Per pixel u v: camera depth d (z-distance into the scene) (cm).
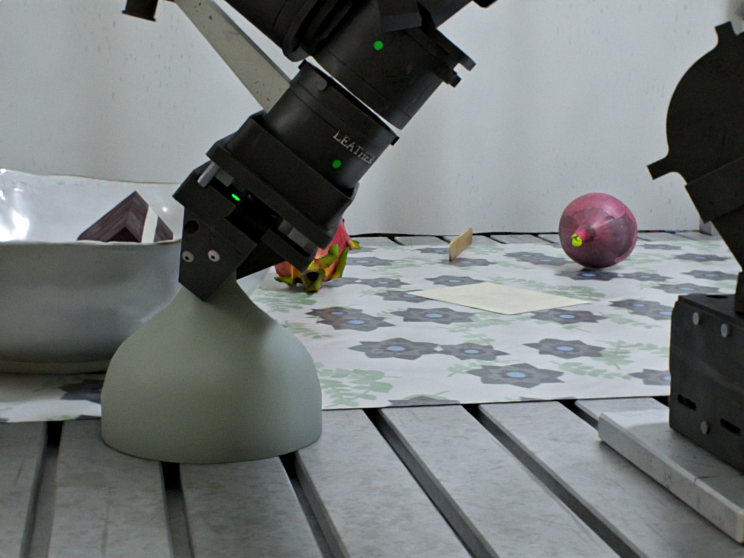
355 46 60.0
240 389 61.0
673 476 56.6
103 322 73.7
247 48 61.9
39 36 137.7
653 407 72.0
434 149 146.1
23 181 97.9
